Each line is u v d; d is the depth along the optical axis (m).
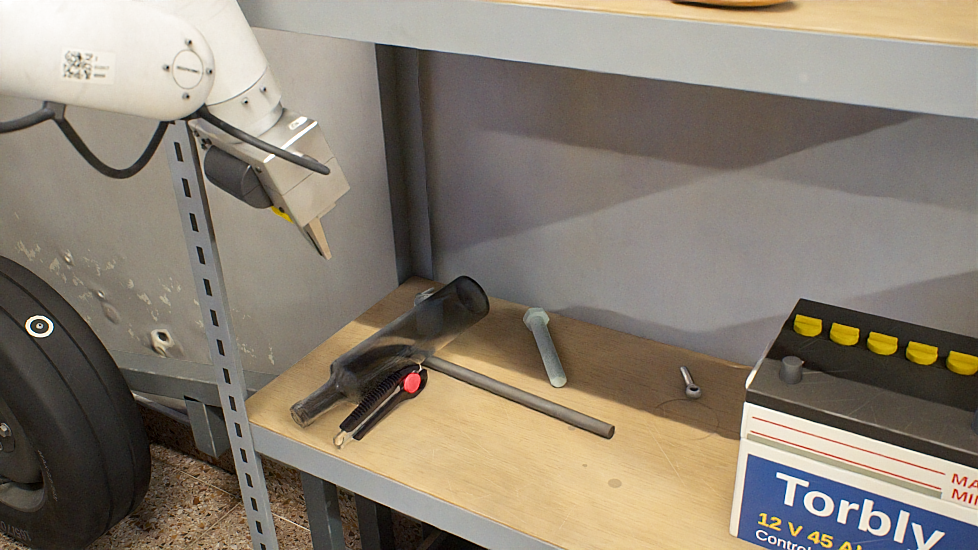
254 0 0.753
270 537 1.124
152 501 1.803
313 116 1.326
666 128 1.043
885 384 0.774
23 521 1.627
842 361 0.806
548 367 1.085
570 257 1.195
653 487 0.920
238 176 0.767
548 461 0.960
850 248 0.992
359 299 1.449
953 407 0.744
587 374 1.095
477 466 0.957
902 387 0.770
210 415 1.556
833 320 0.865
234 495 1.811
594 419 0.994
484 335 1.180
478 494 0.920
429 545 1.537
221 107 0.733
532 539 0.869
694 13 0.577
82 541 1.555
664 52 0.588
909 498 0.740
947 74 0.508
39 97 0.569
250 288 1.585
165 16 0.612
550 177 1.156
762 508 0.822
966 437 0.711
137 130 1.556
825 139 0.954
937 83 0.512
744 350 1.118
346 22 0.713
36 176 1.787
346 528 1.718
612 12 0.597
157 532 1.728
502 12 0.637
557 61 0.631
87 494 1.470
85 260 1.829
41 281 1.496
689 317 1.139
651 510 0.891
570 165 1.132
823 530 0.798
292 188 0.761
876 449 0.736
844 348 0.824
